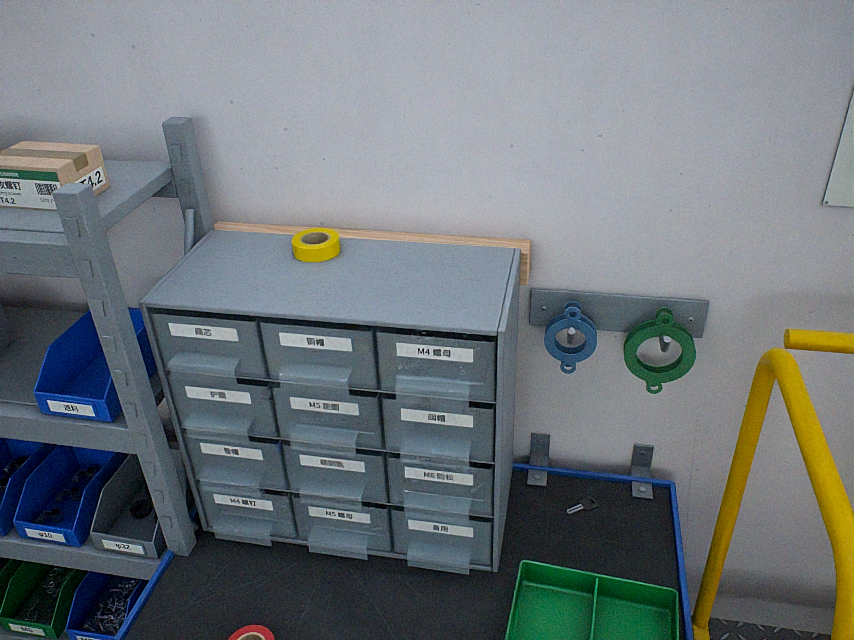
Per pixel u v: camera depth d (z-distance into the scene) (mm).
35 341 1114
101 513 1108
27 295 1237
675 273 984
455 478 927
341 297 869
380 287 886
